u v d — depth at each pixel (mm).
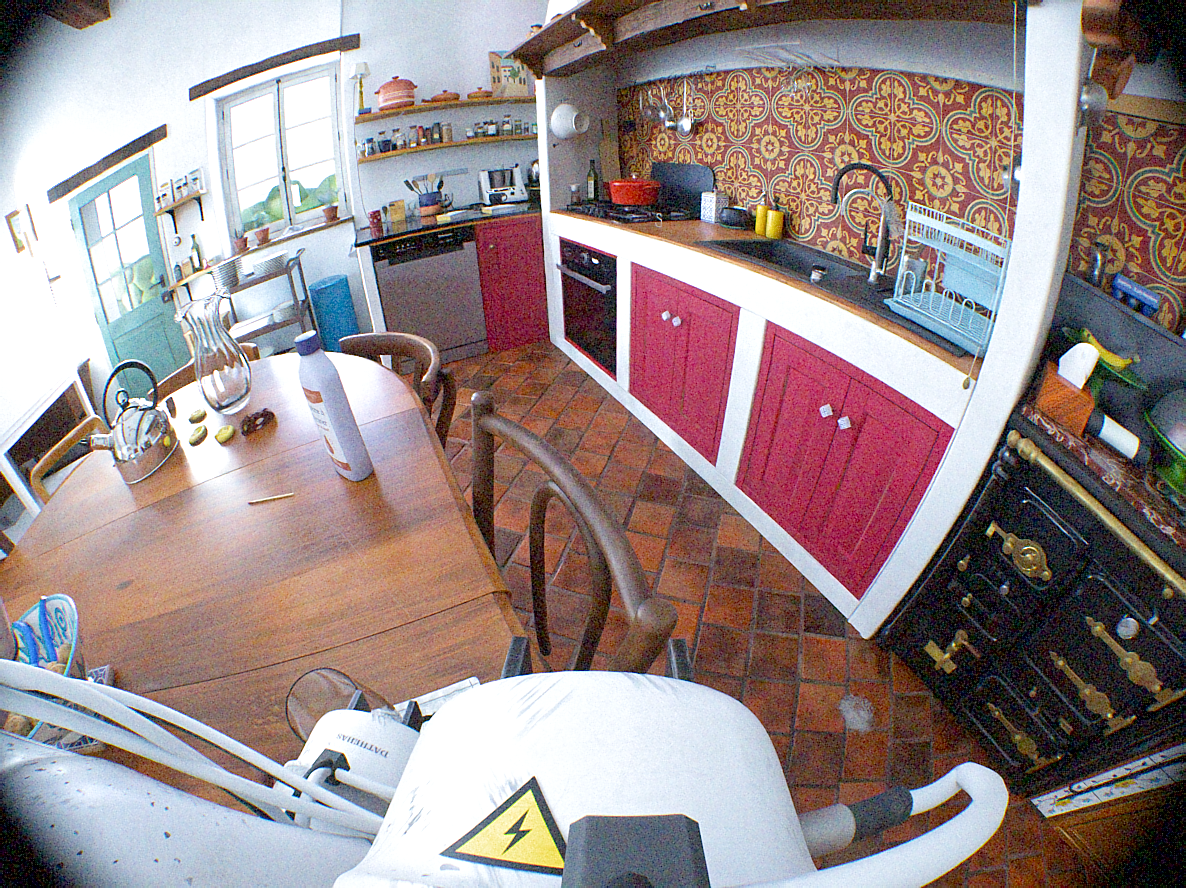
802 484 1245
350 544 511
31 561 335
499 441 1977
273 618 405
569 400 2250
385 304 2260
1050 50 193
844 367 991
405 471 633
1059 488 479
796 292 1050
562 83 1915
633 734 57
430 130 2439
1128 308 402
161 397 947
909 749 742
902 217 1112
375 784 124
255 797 67
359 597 445
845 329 944
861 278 1138
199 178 1690
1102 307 482
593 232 1927
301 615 415
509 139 2688
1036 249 421
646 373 1927
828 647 1083
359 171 2435
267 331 2236
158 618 357
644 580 347
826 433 1109
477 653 398
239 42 1289
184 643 341
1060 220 347
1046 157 314
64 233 1132
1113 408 509
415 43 2041
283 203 2417
